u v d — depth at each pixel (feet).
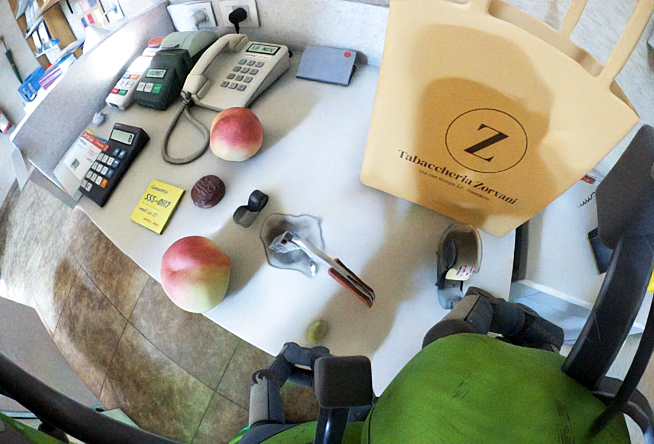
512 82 0.448
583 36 0.685
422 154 0.804
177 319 3.264
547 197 0.657
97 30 1.339
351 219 1.031
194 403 2.643
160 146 1.241
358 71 1.551
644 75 0.492
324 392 0.206
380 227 1.014
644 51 0.387
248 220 0.973
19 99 3.555
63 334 2.744
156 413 2.443
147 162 1.186
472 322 0.218
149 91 1.310
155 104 1.334
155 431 2.264
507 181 0.709
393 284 0.903
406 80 0.596
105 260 3.631
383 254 0.960
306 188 1.100
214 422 2.528
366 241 0.986
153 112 1.402
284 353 0.604
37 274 3.240
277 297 0.878
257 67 1.352
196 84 1.272
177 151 1.216
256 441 0.257
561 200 1.127
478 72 0.478
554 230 1.034
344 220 1.029
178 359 2.959
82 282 3.358
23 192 4.442
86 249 3.702
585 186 1.188
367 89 1.449
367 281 0.910
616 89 0.347
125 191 1.095
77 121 1.302
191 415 2.535
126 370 2.719
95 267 3.541
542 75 0.386
